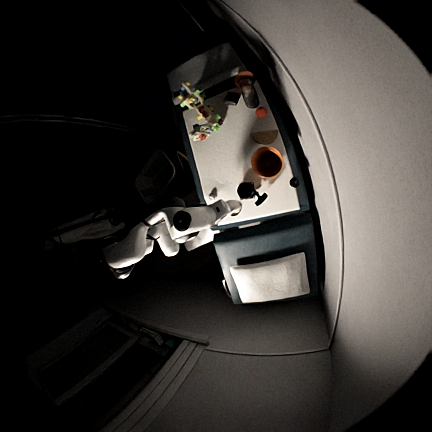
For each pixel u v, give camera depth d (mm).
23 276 1673
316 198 713
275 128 692
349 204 318
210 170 863
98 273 2736
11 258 1411
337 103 201
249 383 455
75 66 319
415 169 71
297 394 295
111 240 618
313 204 829
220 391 433
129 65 610
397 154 98
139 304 1513
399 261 119
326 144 362
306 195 718
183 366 635
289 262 742
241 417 245
